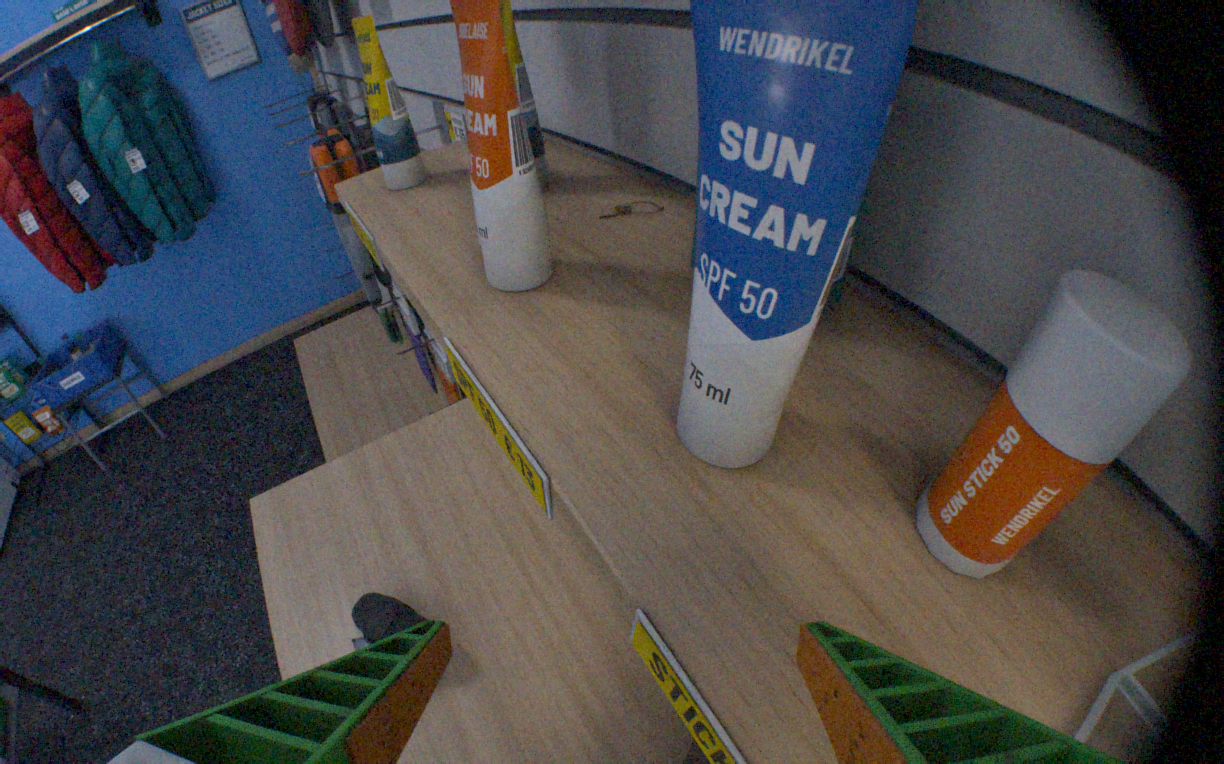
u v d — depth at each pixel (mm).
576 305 217
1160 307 74
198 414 2238
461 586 504
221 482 1898
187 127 1614
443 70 509
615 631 442
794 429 151
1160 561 80
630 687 405
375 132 328
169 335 2241
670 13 219
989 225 123
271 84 1739
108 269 1903
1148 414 51
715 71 88
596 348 195
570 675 423
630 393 176
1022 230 112
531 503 556
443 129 599
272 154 1936
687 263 225
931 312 163
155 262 1993
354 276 2497
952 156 125
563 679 422
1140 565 83
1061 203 95
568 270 237
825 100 71
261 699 79
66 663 1428
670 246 238
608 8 257
